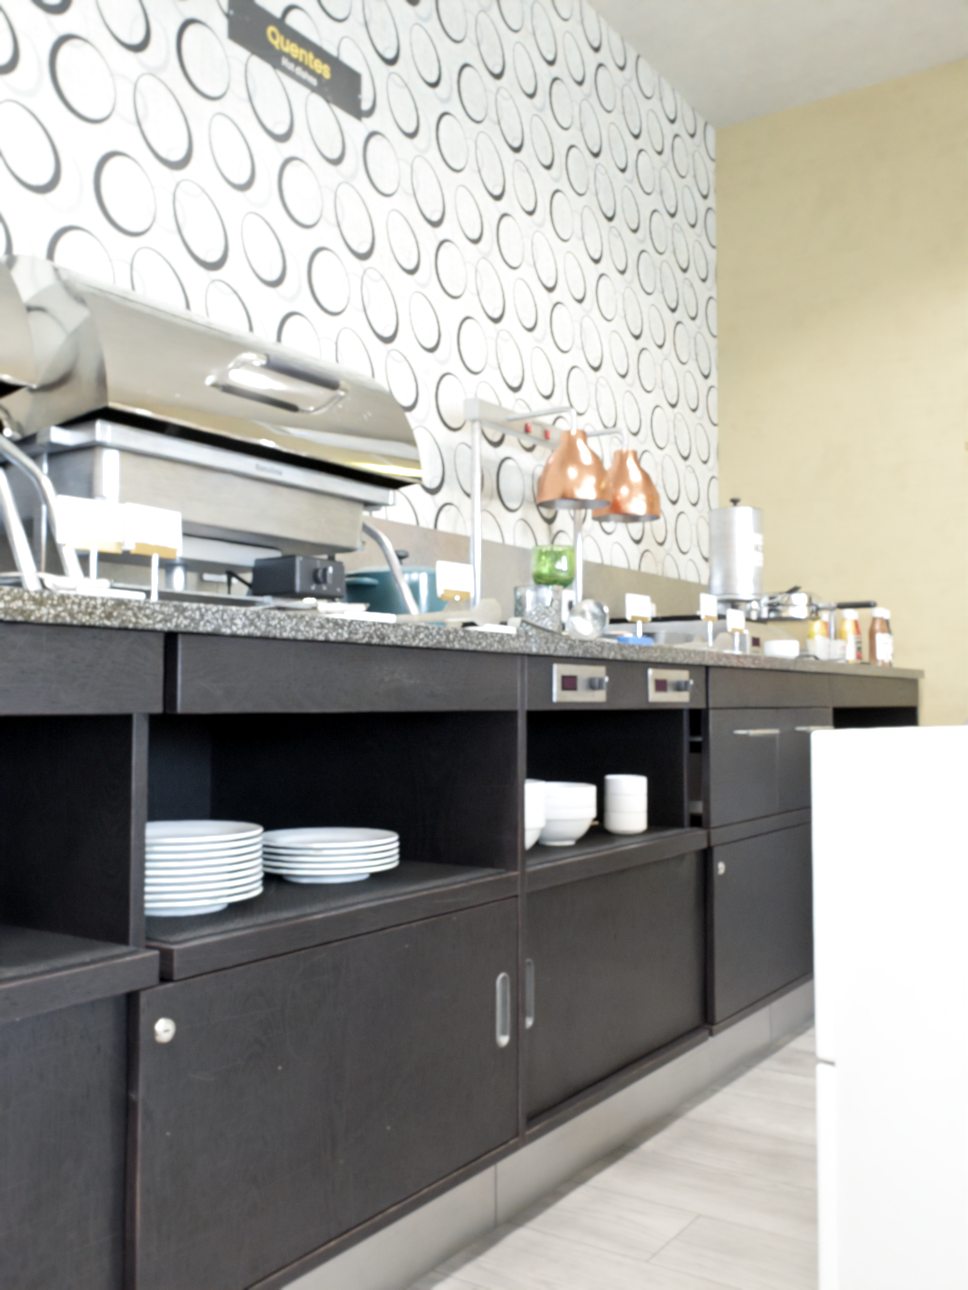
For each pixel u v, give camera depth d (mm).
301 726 2053
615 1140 2125
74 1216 1157
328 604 1495
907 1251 1291
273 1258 1347
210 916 1404
